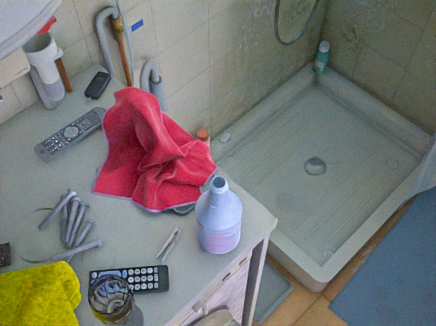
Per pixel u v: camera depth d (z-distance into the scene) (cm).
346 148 209.4
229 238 92.9
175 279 96.3
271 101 213.0
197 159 108.5
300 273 178.1
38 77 99.0
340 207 194.7
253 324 177.2
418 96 195.6
